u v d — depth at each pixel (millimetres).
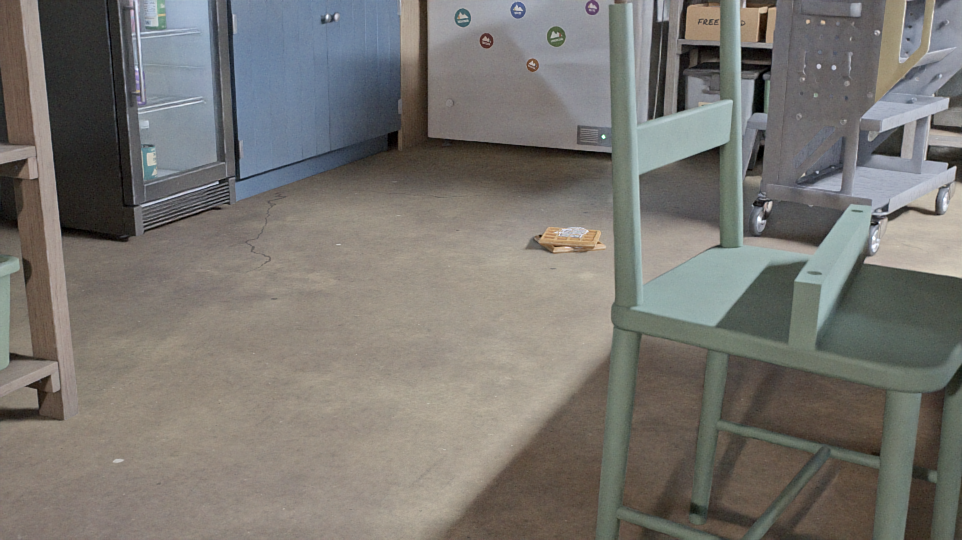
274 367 2360
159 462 1927
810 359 1203
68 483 1849
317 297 2827
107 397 2197
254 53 3744
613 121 1287
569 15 4517
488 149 4874
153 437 2023
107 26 3141
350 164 4515
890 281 1444
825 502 1812
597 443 2017
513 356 2437
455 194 3997
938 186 3604
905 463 1188
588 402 2197
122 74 3162
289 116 3985
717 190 4107
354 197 3934
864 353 1188
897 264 3174
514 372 2347
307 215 3669
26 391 2222
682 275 1460
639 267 1325
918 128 3771
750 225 3424
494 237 3420
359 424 2086
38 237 1993
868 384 1173
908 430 1178
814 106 3313
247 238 3379
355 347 2482
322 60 4141
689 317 1296
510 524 1733
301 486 1847
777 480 1885
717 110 1502
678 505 1797
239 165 3749
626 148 1286
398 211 3737
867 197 3444
